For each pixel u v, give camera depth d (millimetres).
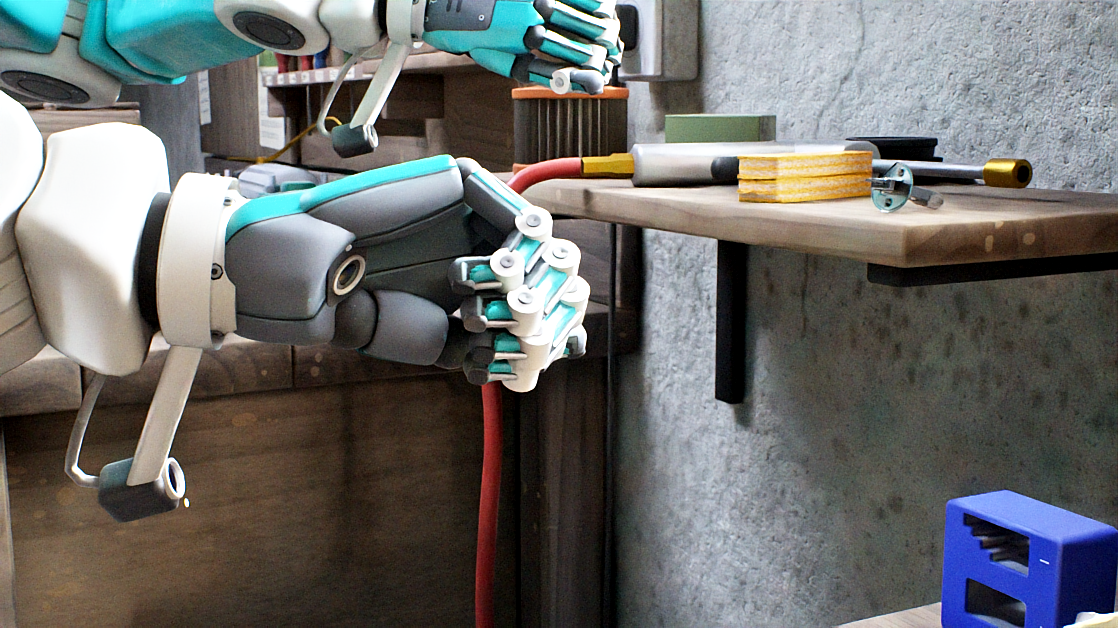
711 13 1078
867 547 951
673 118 862
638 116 1199
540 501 1251
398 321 330
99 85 732
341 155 626
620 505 1292
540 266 317
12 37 684
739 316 1062
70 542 1107
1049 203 650
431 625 1277
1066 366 771
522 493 1288
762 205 645
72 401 997
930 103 856
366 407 1211
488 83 1442
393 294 333
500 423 792
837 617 990
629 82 1209
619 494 1292
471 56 604
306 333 315
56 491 1095
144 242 302
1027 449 804
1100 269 652
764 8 1011
